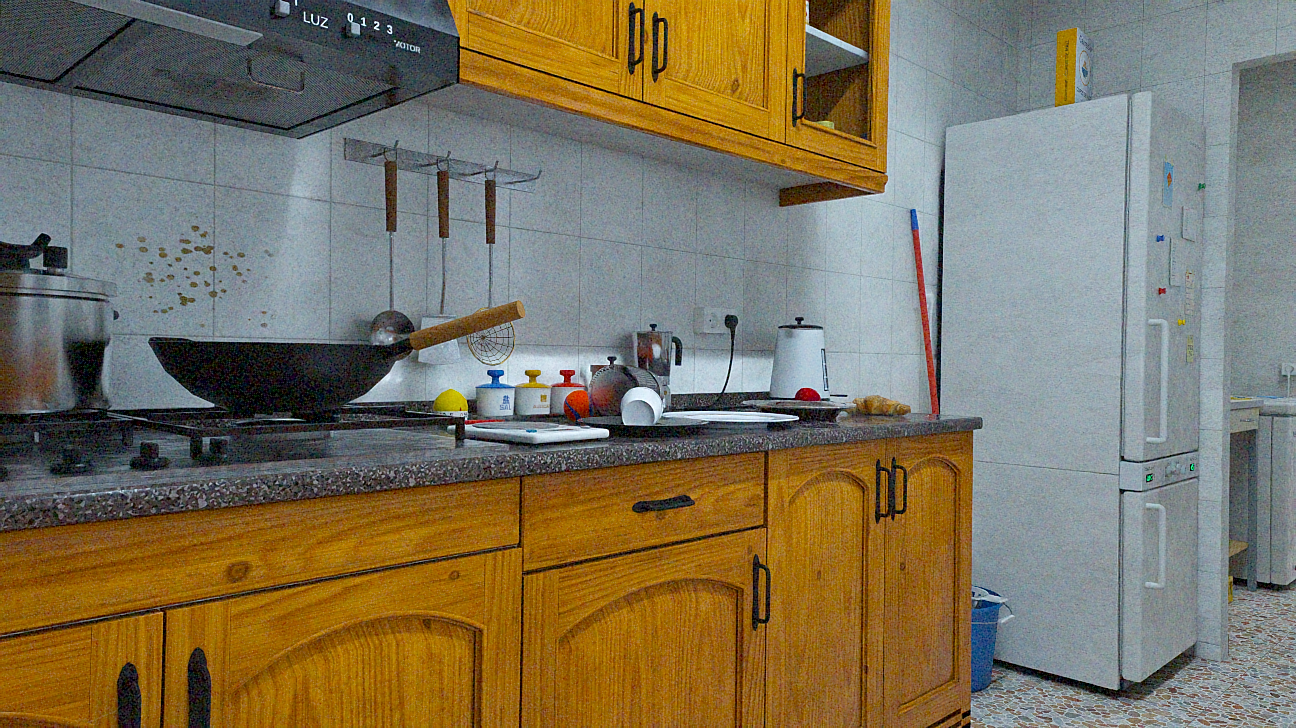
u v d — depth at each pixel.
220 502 0.934
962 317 3.159
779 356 2.340
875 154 2.327
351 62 1.172
